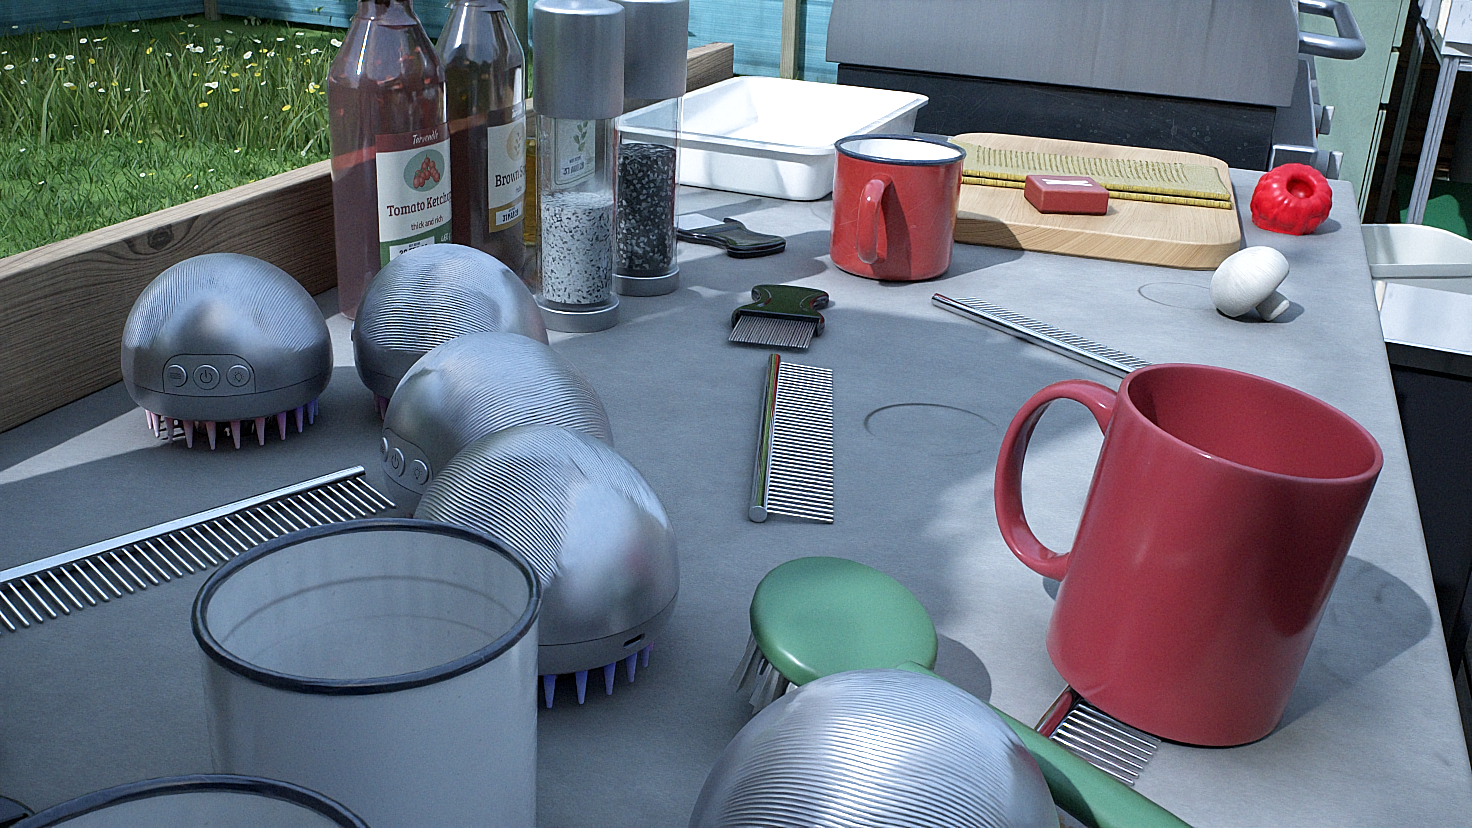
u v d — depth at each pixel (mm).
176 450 629
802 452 656
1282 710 462
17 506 572
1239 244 1006
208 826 291
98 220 5391
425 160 784
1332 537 424
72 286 661
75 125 6751
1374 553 592
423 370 539
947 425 700
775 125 1400
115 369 696
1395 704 485
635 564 448
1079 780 381
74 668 467
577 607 436
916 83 1504
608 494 450
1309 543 421
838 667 420
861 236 881
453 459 466
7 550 538
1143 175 1133
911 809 307
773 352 788
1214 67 1391
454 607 405
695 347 789
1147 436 430
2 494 581
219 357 605
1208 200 1081
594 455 460
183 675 466
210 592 358
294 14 10606
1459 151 4994
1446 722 476
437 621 408
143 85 7800
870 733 320
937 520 601
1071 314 880
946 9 1460
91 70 7443
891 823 306
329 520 569
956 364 784
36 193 5794
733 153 1120
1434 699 489
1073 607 467
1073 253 1005
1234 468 413
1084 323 864
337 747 328
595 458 459
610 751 439
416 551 401
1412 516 628
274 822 290
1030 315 874
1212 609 431
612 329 811
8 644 478
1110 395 479
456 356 537
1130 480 438
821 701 334
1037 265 981
